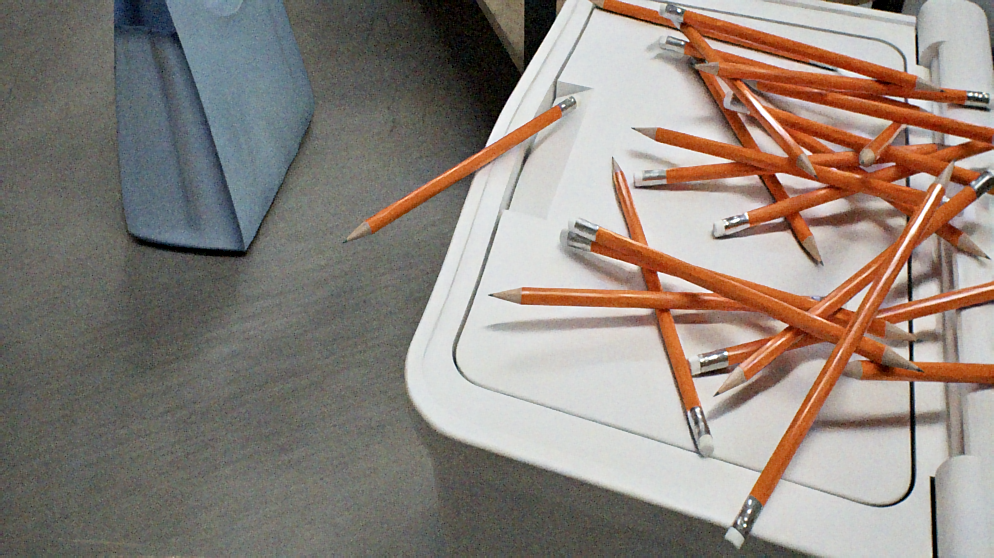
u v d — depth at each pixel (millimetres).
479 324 465
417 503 1085
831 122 571
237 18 1321
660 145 559
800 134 542
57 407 1191
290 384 1208
